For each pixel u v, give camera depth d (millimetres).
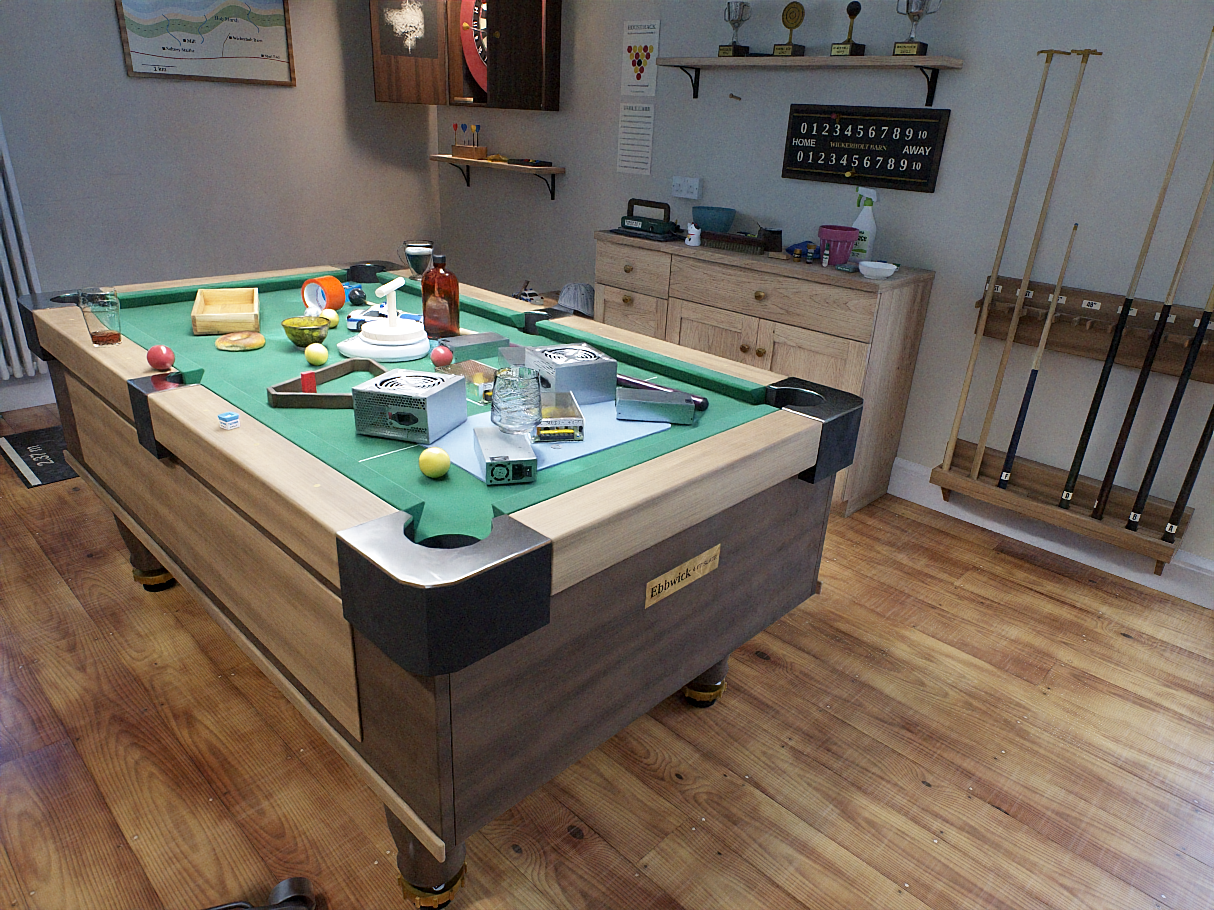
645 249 3242
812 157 3065
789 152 3126
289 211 4190
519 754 1199
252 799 1663
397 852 1562
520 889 1501
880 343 2728
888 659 2203
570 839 1609
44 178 3405
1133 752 1915
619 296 3409
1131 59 2325
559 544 1059
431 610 945
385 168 4500
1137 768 1867
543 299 3901
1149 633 2380
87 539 2582
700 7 3260
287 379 1707
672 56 3412
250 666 2048
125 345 1740
